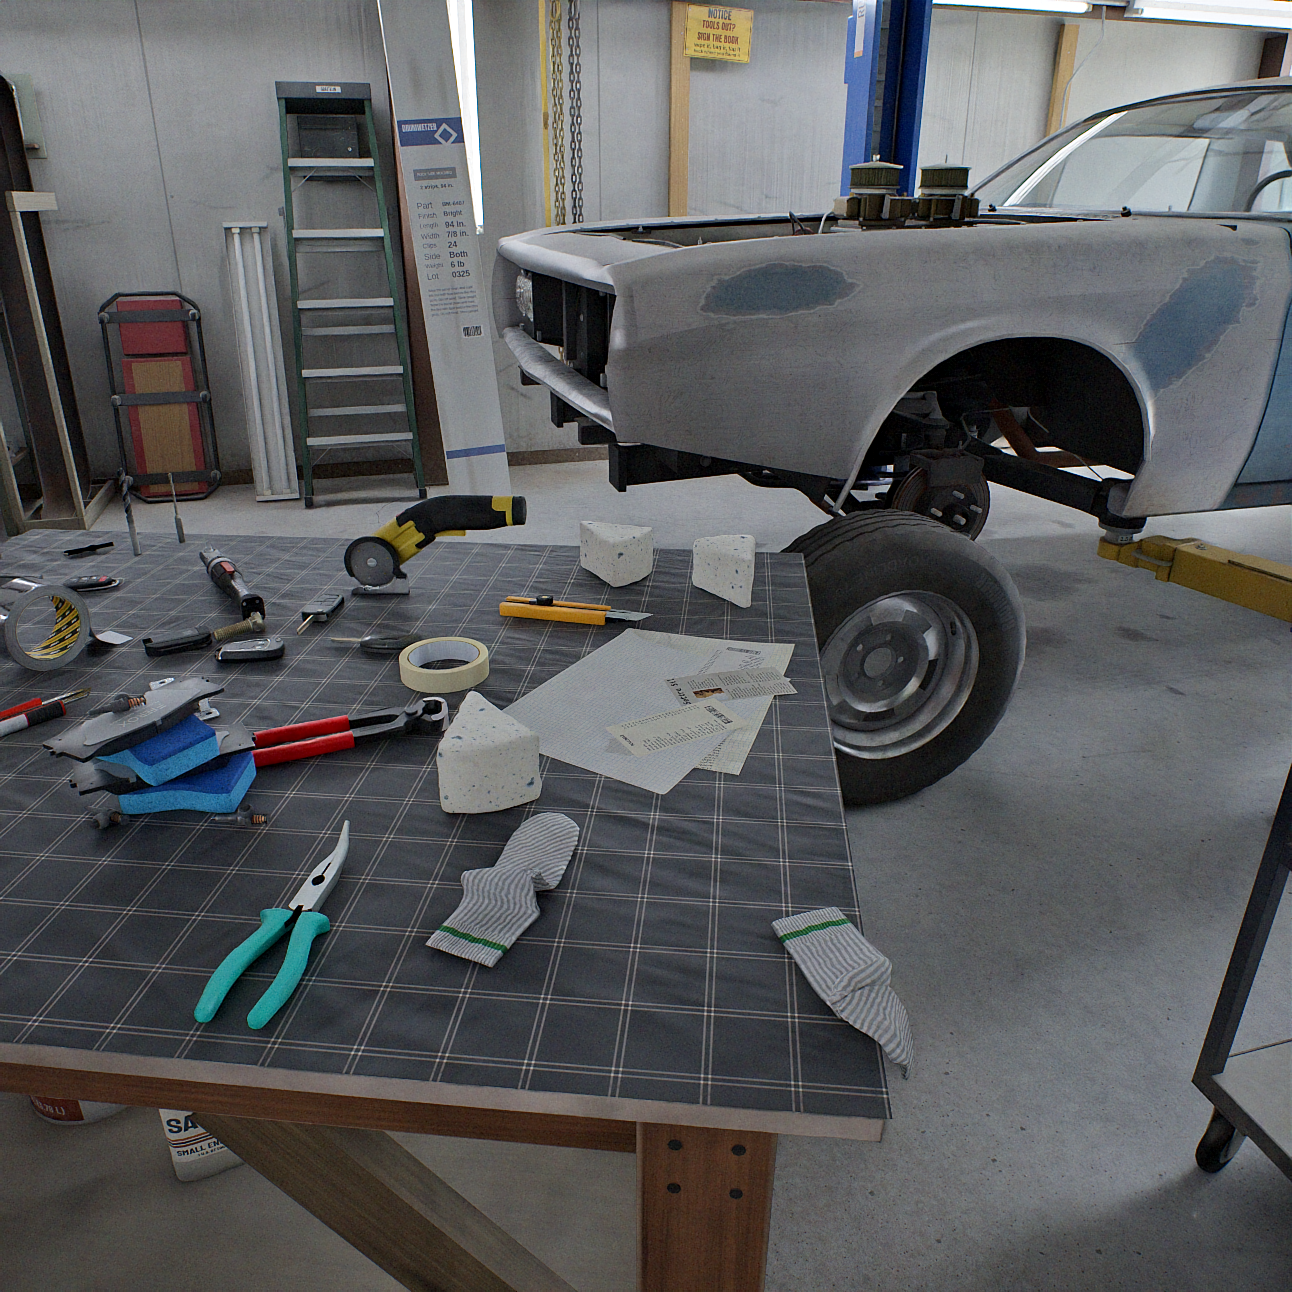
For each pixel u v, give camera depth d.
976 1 4.637
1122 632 3.256
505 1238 0.854
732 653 1.183
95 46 4.104
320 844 0.836
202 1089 0.710
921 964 1.847
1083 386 2.574
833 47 4.868
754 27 4.743
